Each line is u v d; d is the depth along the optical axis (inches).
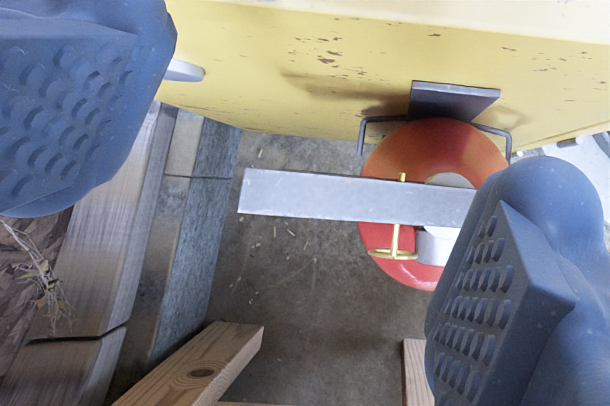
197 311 37.33
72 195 3.40
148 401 25.94
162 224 32.64
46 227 27.70
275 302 39.80
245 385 38.13
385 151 16.74
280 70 15.09
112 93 3.32
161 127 32.27
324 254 40.99
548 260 2.60
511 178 3.36
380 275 40.83
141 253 31.33
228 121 34.43
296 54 12.83
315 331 39.42
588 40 9.49
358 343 39.38
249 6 9.35
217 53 13.60
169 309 32.40
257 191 11.14
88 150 3.37
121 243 29.37
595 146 42.95
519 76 12.85
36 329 28.08
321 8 9.30
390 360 39.19
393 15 9.34
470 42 10.28
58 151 3.09
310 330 39.41
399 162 15.83
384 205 12.02
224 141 39.24
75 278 28.75
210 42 12.44
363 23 9.71
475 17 9.40
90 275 28.83
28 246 26.67
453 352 2.89
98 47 3.05
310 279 40.42
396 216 12.06
